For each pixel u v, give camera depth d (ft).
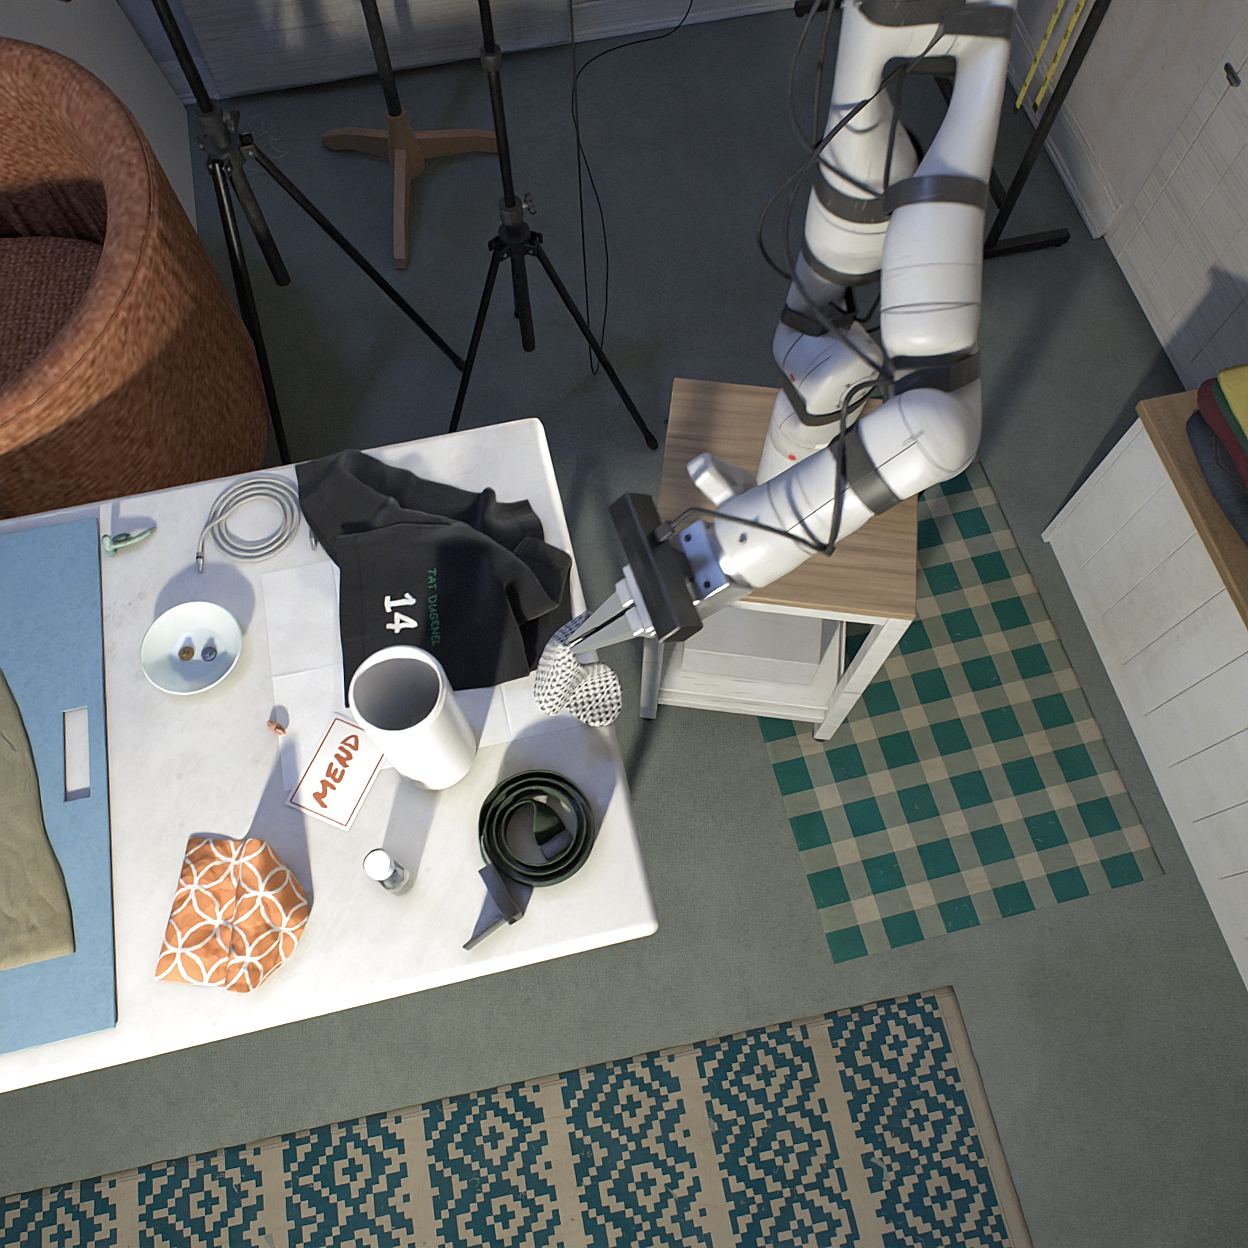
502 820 3.428
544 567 3.715
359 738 3.531
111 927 3.273
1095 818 5.867
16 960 3.212
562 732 3.548
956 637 6.301
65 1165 5.165
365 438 6.847
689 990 5.500
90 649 3.637
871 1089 5.306
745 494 2.670
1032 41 7.882
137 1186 5.123
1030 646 6.277
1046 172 7.794
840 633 5.829
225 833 3.408
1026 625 6.332
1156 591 5.505
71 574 3.751
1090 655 6.260
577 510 6.640
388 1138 5.210
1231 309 6.391
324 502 3.823
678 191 7.706
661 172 7.780
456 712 3.093
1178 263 6.773
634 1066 5.345
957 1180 5.147
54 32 6.024
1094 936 5.616
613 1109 5.268
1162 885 5.724
